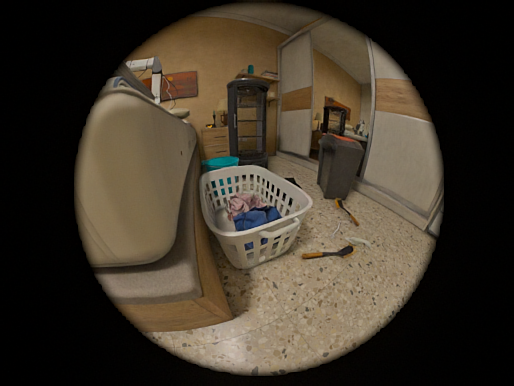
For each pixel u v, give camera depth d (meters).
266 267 0.462
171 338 0.156
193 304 0.132
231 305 0.314
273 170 1.559
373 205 0.824
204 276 0.186
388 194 0.777
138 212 0.090
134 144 0.078
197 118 1.517
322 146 1.003
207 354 0.144
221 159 1.077
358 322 0.192
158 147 0.134
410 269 0.266
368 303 0.240
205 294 0.141
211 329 0.225
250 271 0.445
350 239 0.525
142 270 0.109
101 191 0.056
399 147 0.608
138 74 0.780
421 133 0.387
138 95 0.073
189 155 0.524
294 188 0.544
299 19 0.835
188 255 0.153
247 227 0.458
